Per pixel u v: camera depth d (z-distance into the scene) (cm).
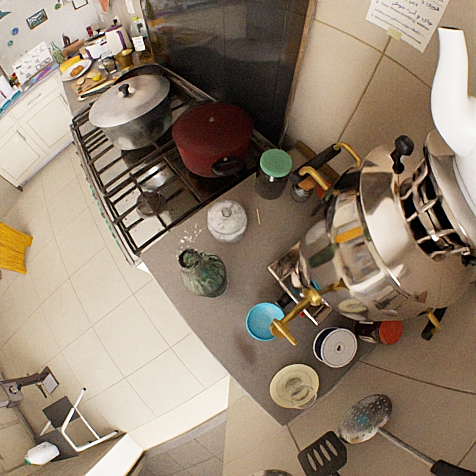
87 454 69.9
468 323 21.4
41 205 158.6
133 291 135.8
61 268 138.9
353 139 46.8
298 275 43.8
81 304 130.4
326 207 22.9
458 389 13.7
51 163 176.4
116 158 70.4
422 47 17.3
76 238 147.8
